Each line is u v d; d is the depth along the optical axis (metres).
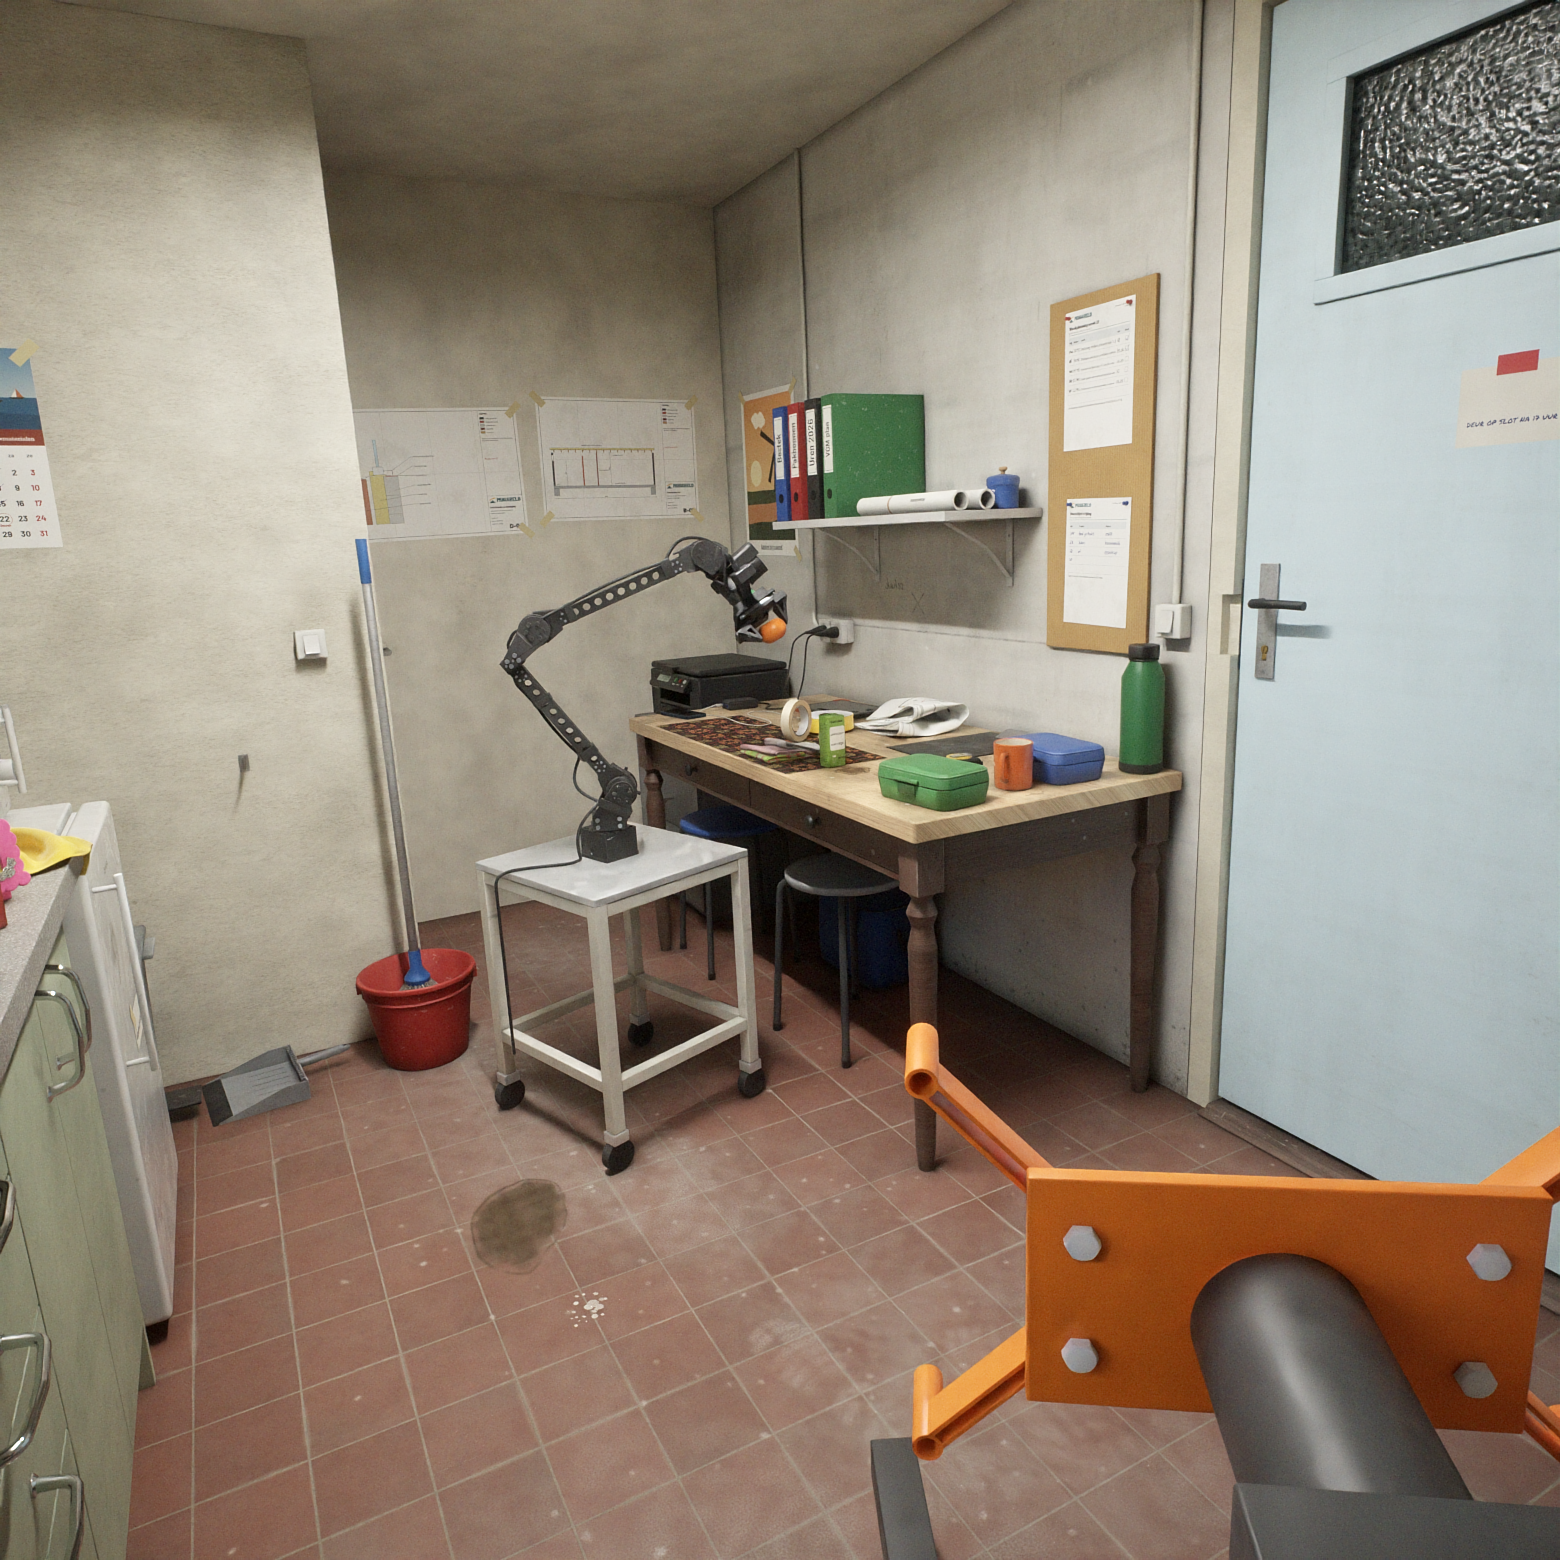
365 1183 2.284
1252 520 2.128
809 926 3.651
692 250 3.893
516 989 3.244
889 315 3.047
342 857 2.841
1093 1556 1.390
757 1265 1.972
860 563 3.367
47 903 1.288
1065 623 2.581
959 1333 1.784
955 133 2.694
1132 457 2.326
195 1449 1.621
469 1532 1.464
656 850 2.460
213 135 2.433
